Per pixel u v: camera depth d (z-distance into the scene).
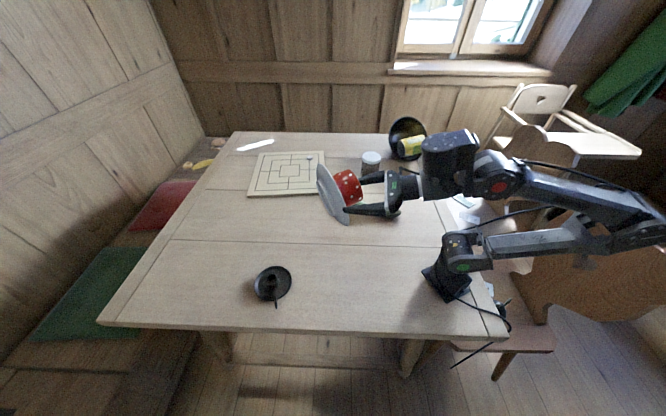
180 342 1.036
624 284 0.611
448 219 0.786
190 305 0.575
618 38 1.317
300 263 0.662
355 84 1.536
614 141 1.183
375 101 1.607
